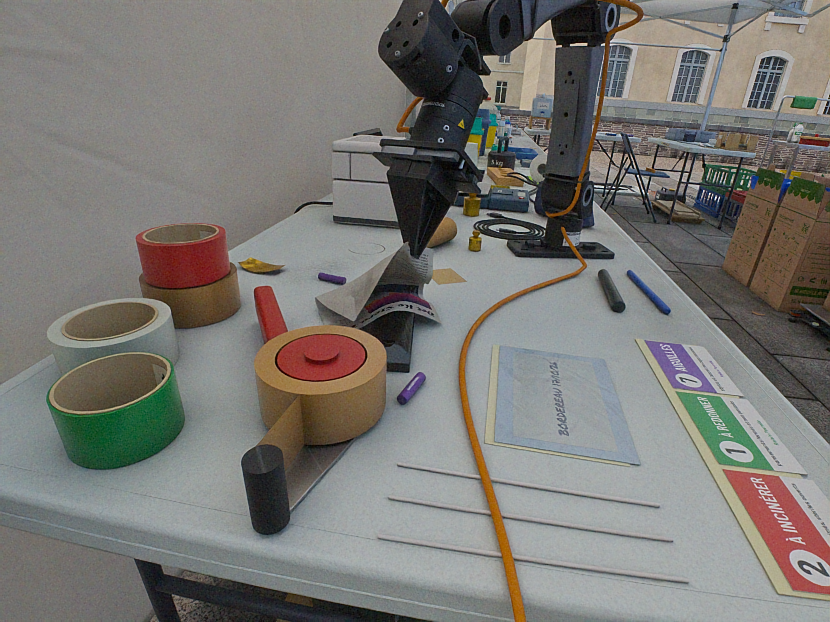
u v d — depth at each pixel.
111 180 0.646
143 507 0.288
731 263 3.036
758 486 0.326
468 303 0.608
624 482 0.329
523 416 0.391
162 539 0.279
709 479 0.334
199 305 0.501
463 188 0.498
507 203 1.121
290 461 0.322
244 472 0.253
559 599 0.249
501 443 0.361
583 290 0.672
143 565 0.532
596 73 0.665
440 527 0.288
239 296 0.559
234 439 0.350
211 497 0.299
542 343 0.517
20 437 0.337
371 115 2.023
